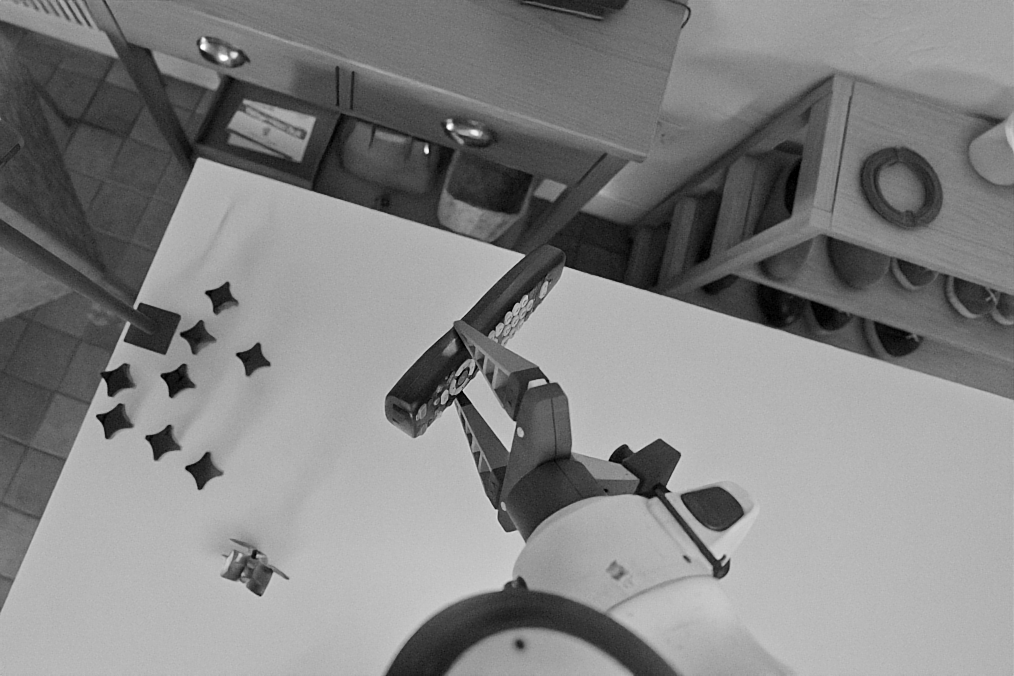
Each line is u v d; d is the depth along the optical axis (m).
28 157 1.087
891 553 0.716
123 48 1.089
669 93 1.175
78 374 1.539
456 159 1.332
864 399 0.765
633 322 0.784
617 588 0.246
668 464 0.329
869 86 0.979
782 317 1.257
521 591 0.190
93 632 0.673
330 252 0.799
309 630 0.679
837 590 0.704
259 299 0.780
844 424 0.756
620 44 0.894
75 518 0.704
